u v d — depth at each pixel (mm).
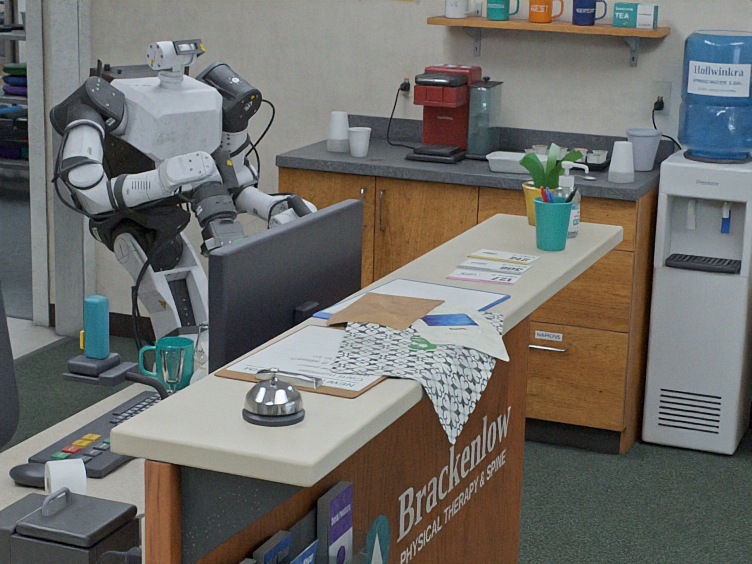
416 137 5691
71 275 6287
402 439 2860
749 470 5065
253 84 5913
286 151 5921
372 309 2652
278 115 5901
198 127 3874
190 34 5969
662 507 4735
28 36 6227
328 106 5816
